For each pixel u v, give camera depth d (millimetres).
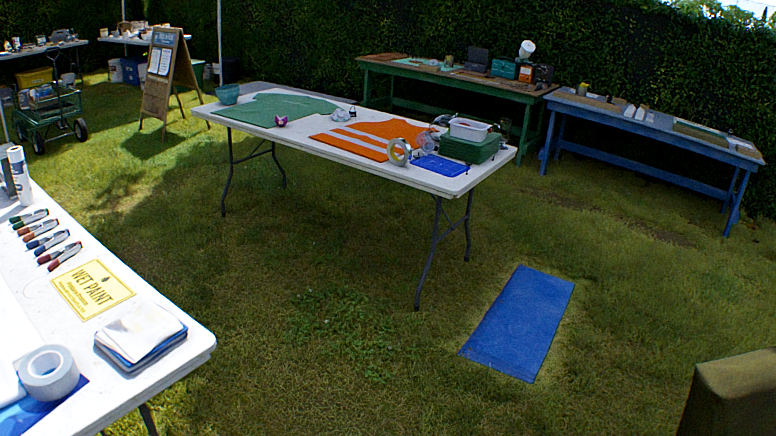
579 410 1739
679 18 3543
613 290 2501
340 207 3247
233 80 6570
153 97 4284
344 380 1891
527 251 2865
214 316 2151
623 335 2155
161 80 4164
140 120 4484
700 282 2639
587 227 3167
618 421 1688
